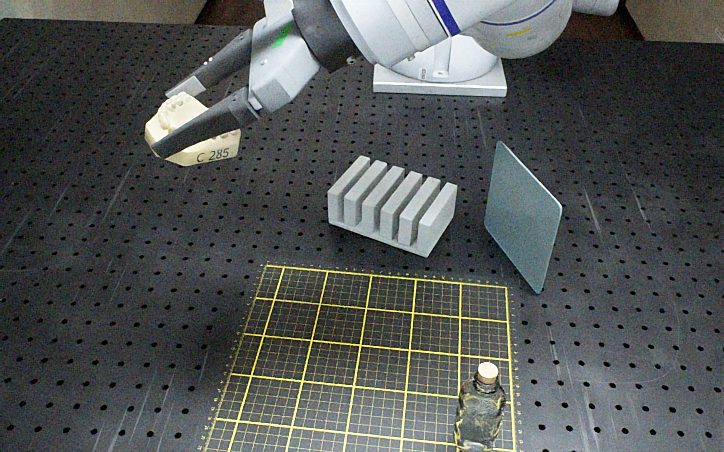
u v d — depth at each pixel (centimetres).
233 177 89.6
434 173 91.2
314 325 70.2
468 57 104.6
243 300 72.7
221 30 122.9
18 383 64.5
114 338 68.8
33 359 66.6
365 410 62.6
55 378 65.0
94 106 102.3
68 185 87.6
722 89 110.1
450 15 43.7
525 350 68.7
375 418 62.0
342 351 67.8
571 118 102.5
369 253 79.1
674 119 102.9
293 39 46.3
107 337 68.9
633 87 110.1
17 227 81.3
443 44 104.0
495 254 79.4
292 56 45.3
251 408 62.5
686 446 60.8
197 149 50.0
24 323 70.0
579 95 107.8
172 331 69.6
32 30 121.3
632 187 89.7
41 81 107.7
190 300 72.9
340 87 108.1
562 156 94.8
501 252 79.7
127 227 81.7
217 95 105.5
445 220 81.0
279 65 44.9
